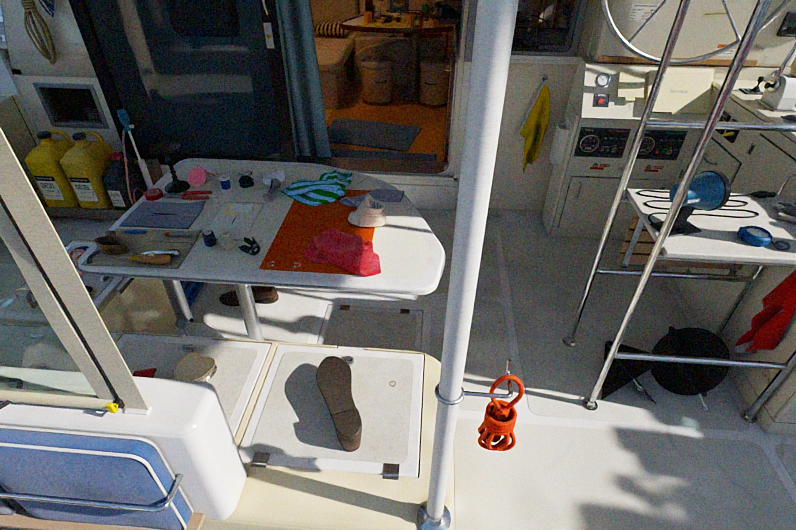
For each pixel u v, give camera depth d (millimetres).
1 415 911
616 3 2107
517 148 2814
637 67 2255
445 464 913
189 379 1366
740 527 1506
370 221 1555
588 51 2367
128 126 2713
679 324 2232
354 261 1385
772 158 1797
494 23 434
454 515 1534
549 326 2218
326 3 5237
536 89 2596
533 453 1706
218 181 1836
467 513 1538
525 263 2606
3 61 2749
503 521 1518
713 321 2103
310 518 1093
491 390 837
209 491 1016
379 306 2327
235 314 2276
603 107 2281
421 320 2250
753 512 1543
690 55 2209
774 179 1780
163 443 905
